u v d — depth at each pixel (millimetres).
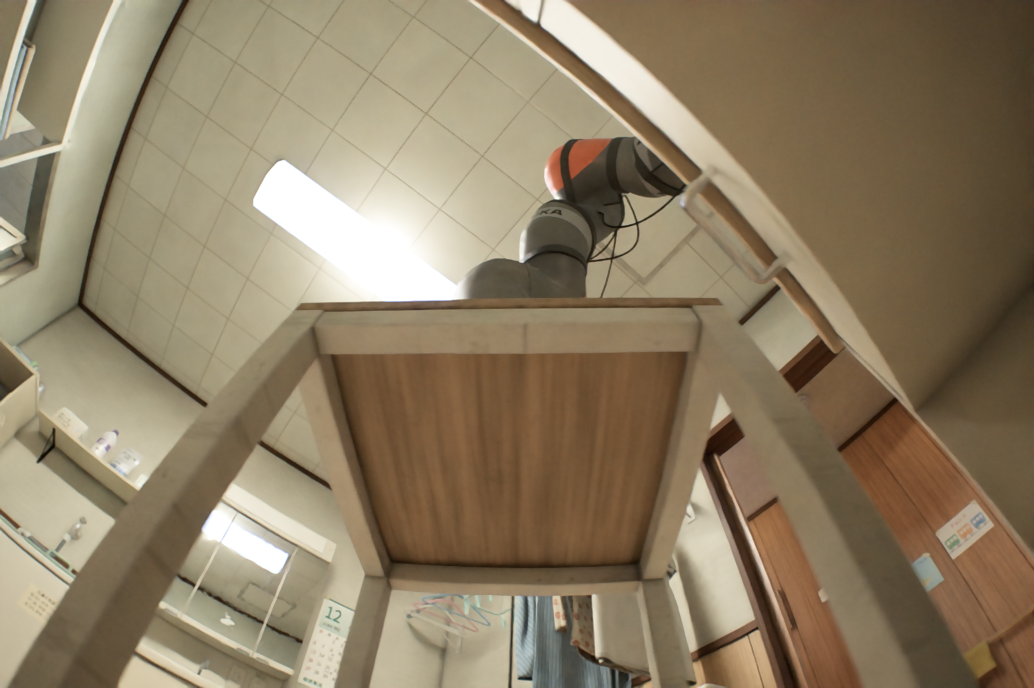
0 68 695
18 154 943
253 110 1849
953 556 1603
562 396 427
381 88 1817
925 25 194
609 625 1165
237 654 1666
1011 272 266
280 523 2276
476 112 1862
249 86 1795
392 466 476
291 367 332
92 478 1792
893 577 140
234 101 1825
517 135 1903
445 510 505
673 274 2167
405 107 1856
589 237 899
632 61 235
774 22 211
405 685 2170
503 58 1751
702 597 1483
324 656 2020
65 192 1657
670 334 361
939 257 268
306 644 2012
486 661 2162
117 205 2050
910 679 101
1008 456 233
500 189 2016
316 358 383
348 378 427
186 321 2379
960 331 296
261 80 1785
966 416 285
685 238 2074
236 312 2341
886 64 212
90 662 115
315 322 376
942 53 200
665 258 2124
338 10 1650
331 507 2797
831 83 223
